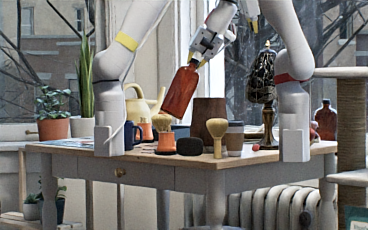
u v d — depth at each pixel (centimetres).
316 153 353.1
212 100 336.9
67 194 470.8
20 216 432.9
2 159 467.0
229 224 426.9
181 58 457.8
